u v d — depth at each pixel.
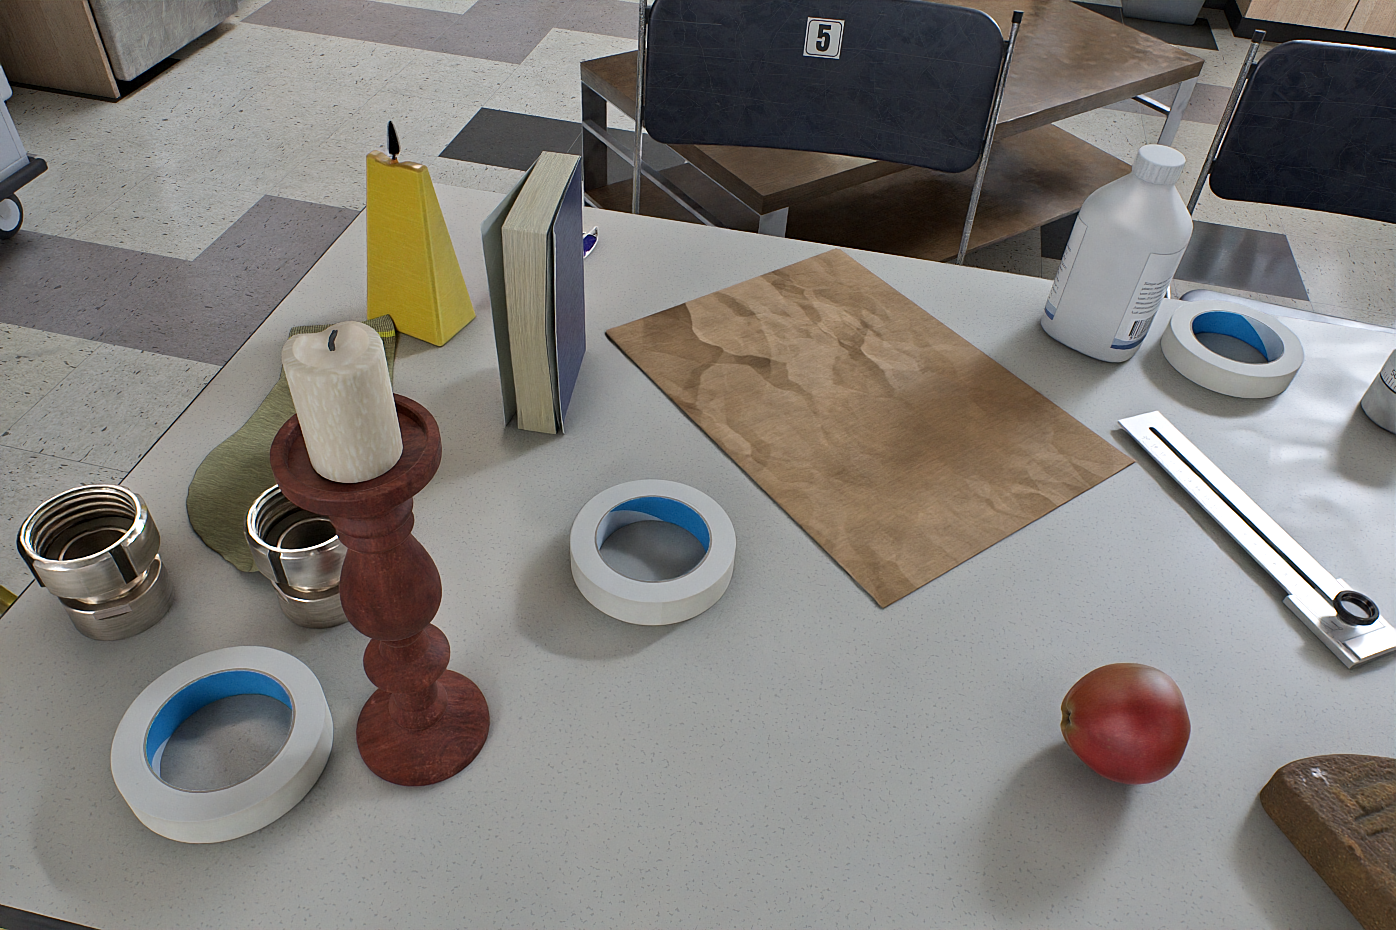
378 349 0.409
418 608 0.501
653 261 0.978
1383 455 0.831
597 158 2.182
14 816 0.553
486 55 3.088
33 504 1.699
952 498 0.766
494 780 0.583
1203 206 2.652
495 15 3.316
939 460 0.796
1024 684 0.650
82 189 2.415
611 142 2.043
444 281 0.843
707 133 1.496
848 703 0.633
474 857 0.550
